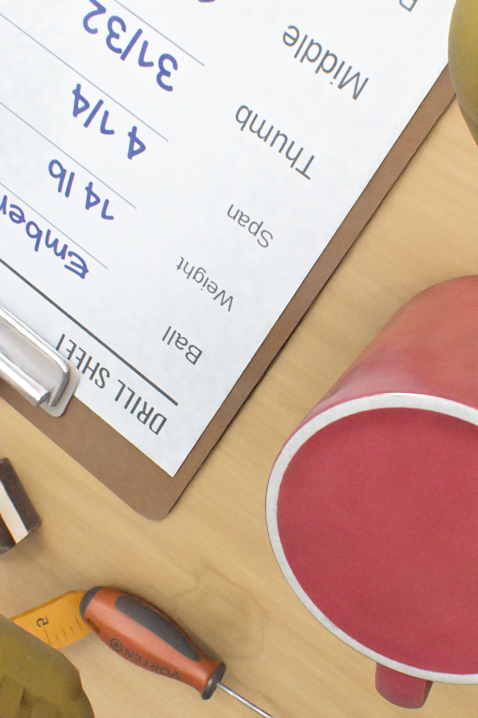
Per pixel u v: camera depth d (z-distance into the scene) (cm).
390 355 20.0
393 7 23.3
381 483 18.7
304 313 28.5
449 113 24.1
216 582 35.8
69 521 38.7
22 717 9.0
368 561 19.7
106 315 32.4
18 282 33.9
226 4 25.5
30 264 33.2
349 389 18.8
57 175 30.9
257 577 34.5
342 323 28.2
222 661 37.5
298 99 25.6
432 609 19.4
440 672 19.8
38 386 35.0
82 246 31.7
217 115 27.0
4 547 37.2
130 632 36.2
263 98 26.1
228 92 26.5
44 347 34.1
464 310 22.1
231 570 35.1
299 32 24.8
